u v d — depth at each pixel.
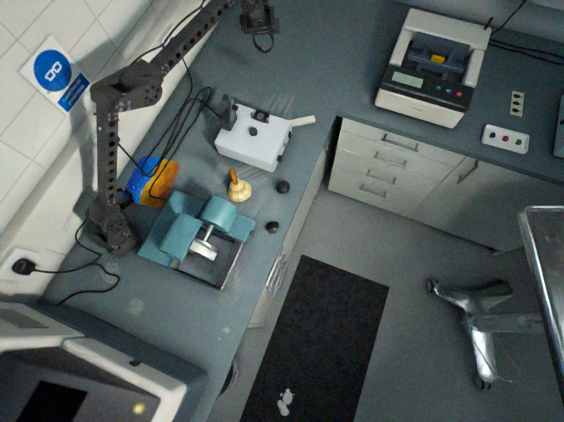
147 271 1.004
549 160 1.103
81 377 0.559
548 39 1.302
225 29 1.356
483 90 1.212
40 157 0.826
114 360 0.658
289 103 1.214
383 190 1.700
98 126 0.729
